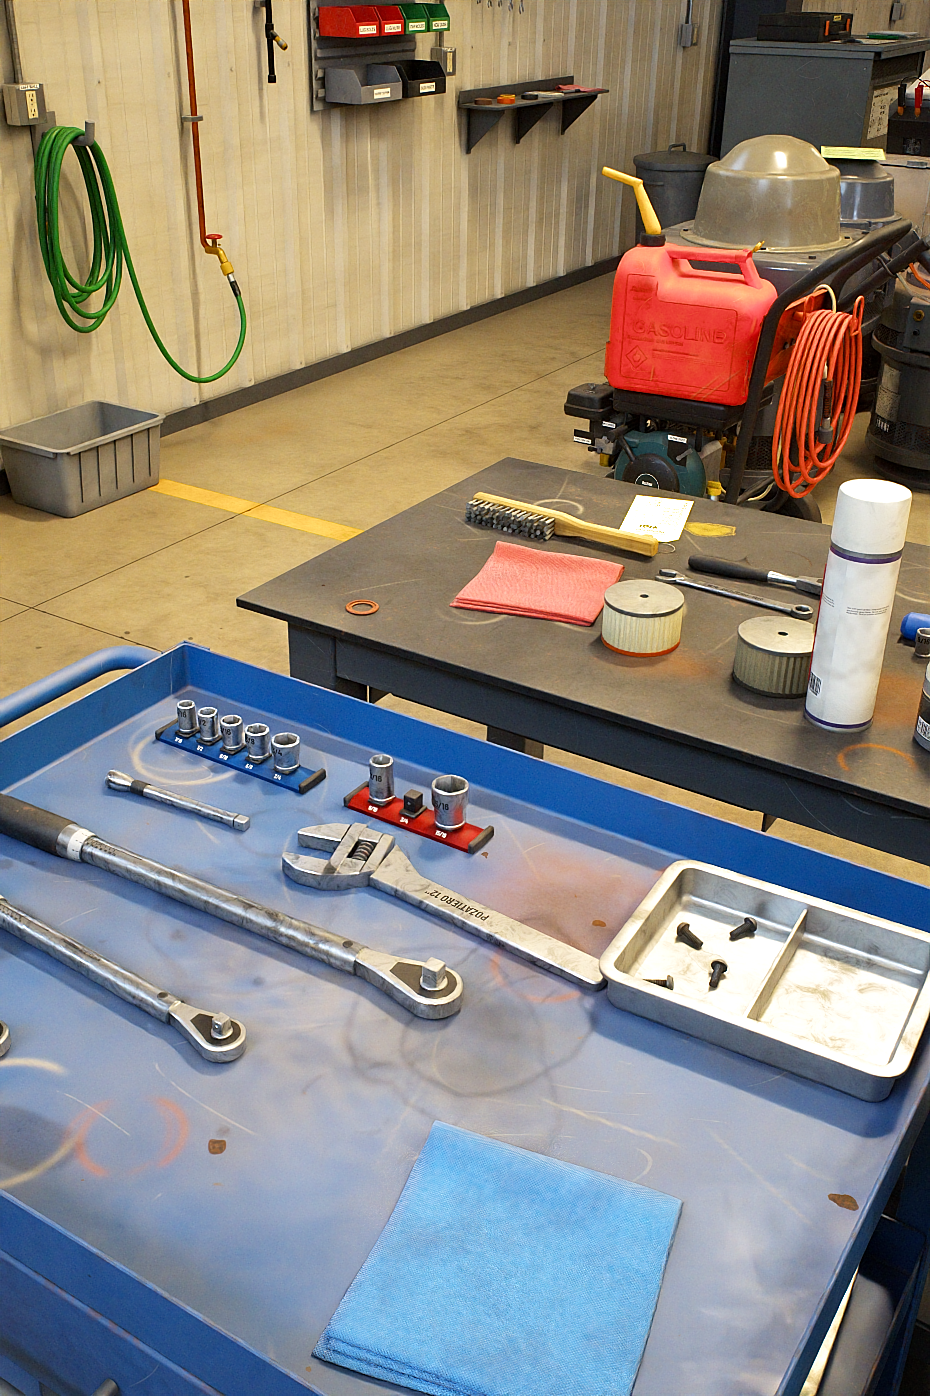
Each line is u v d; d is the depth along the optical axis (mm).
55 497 4166
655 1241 822
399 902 1123
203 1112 920
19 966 1048
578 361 5842
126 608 3629
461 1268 807
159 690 1407
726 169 3985
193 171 4704
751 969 1049
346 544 1765
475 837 1190
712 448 3618
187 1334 740
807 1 8733
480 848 1192
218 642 3460
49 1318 827
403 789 1273
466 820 1230
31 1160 883
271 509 4276
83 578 3796
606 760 1467
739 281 3375
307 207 5247
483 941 1080
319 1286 803
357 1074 952
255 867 1163
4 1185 866
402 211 5759
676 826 1173
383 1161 885
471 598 1606
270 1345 769
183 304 4804
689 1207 856
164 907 1114
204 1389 756
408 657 1508
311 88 5092
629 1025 999
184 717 1325
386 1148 894
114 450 4237
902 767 1299
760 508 3763
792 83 6335
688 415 3481
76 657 3378
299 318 5350
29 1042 977
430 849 1189
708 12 7609
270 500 4345
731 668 1474
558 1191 848
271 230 5111
